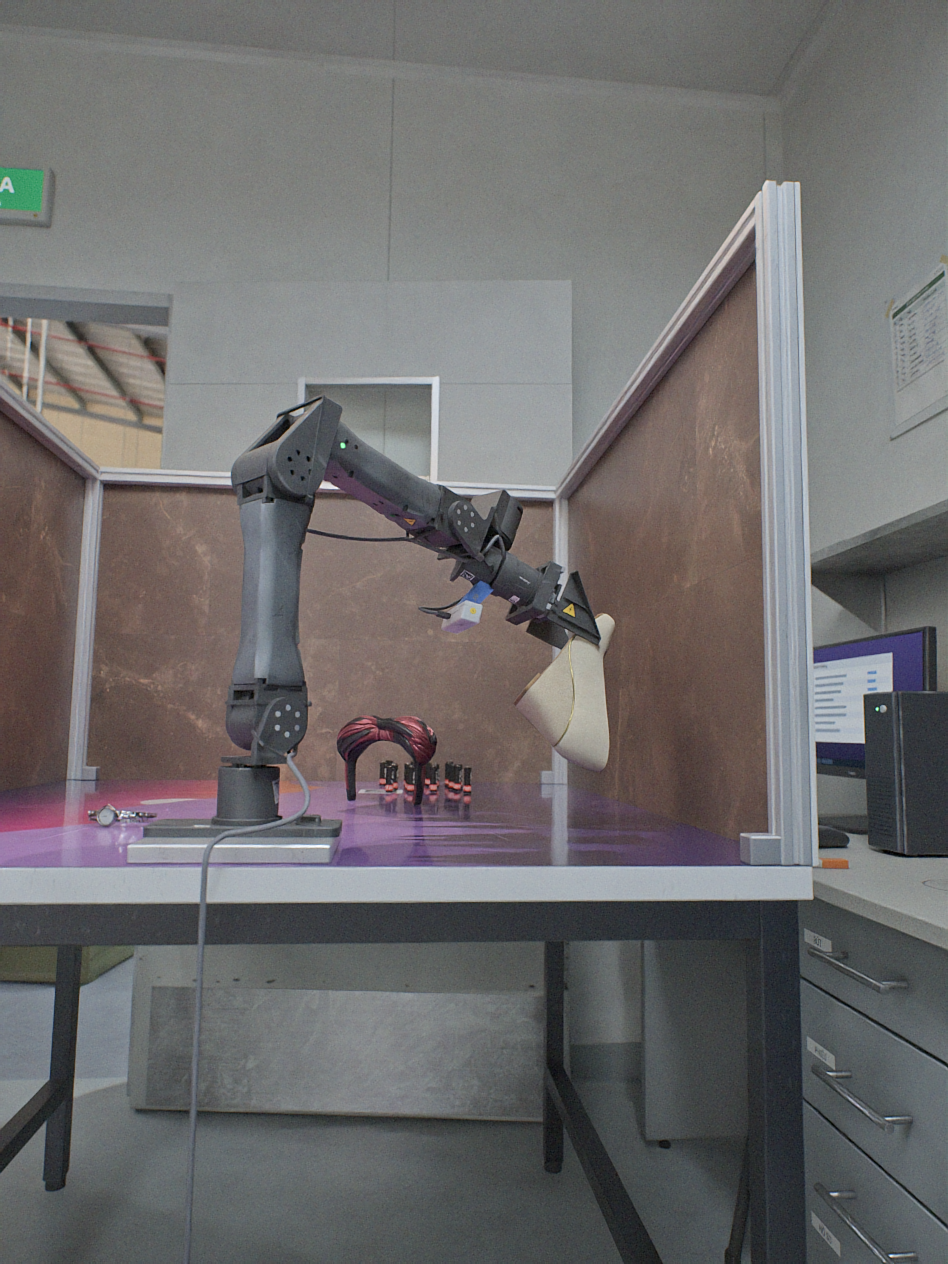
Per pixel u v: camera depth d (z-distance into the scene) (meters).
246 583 0.883
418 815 1.203
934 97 1.890
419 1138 1.959
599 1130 2.010
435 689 1.943
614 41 2.410
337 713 1.916
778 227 0.876
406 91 2.517
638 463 1.416
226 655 1.905
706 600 1.093
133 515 1.917
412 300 2.261
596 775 1.651
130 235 2.385
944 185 1.848
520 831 1.035
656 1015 1.953
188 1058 2.075
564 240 2.522
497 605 1.977
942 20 1.869
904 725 1.383
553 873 0.779
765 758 0.910
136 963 2.189
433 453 2.212
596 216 2.541
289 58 2.476
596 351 2.497
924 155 1.921
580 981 2.305
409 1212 1.660
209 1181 1.762
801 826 0.807
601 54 2.457
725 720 1.021
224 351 2.264
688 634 1.156
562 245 2.519
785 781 0.809
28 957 3.064
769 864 0.801
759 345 0.881
